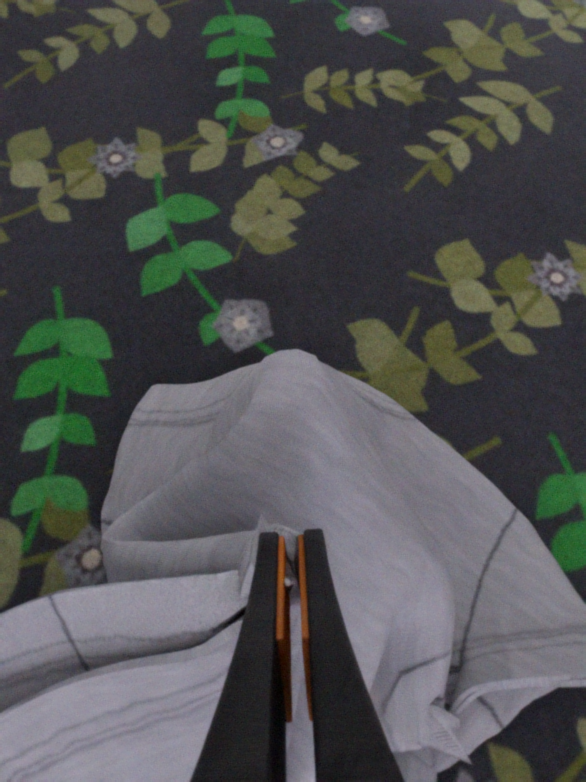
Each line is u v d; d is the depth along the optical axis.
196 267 0.320
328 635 0.088
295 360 0.180
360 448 0.187
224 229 0.331
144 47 0.392
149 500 0.216
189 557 0.158
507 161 0.358
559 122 0.374
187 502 0.200
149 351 0.298
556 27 0.413
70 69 0.382
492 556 0.252
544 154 0.362
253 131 0.363
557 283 0.322
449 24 0.411
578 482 0.276
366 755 0.069
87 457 0.275
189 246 0.326
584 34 0.411
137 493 0.253
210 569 0.147
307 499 0.184
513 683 0.218
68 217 0.332
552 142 0.366
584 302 0.318
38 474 0.271
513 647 0.229
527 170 0.356
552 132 0.370
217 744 0.072
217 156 0.354
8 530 0.260
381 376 0.296
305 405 0.176
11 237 0.325
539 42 0.406
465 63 0.394
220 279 0.317
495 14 0.417
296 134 0.363
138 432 0.262
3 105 0.367
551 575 0.245
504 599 0.243
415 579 0.192
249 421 0.174
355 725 0.073
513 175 0.354
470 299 0.316
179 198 0.340
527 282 0.322
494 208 0.343
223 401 0.260
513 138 0.367
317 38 0.400
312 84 0.382
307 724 0.199
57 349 0.298
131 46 0.392
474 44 0.403
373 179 0.349
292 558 0.117
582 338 0.308
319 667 0.082
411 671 0.214
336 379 0.237
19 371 0.292
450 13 0.416
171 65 0.386
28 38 0.393
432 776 0.209
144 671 0.134
